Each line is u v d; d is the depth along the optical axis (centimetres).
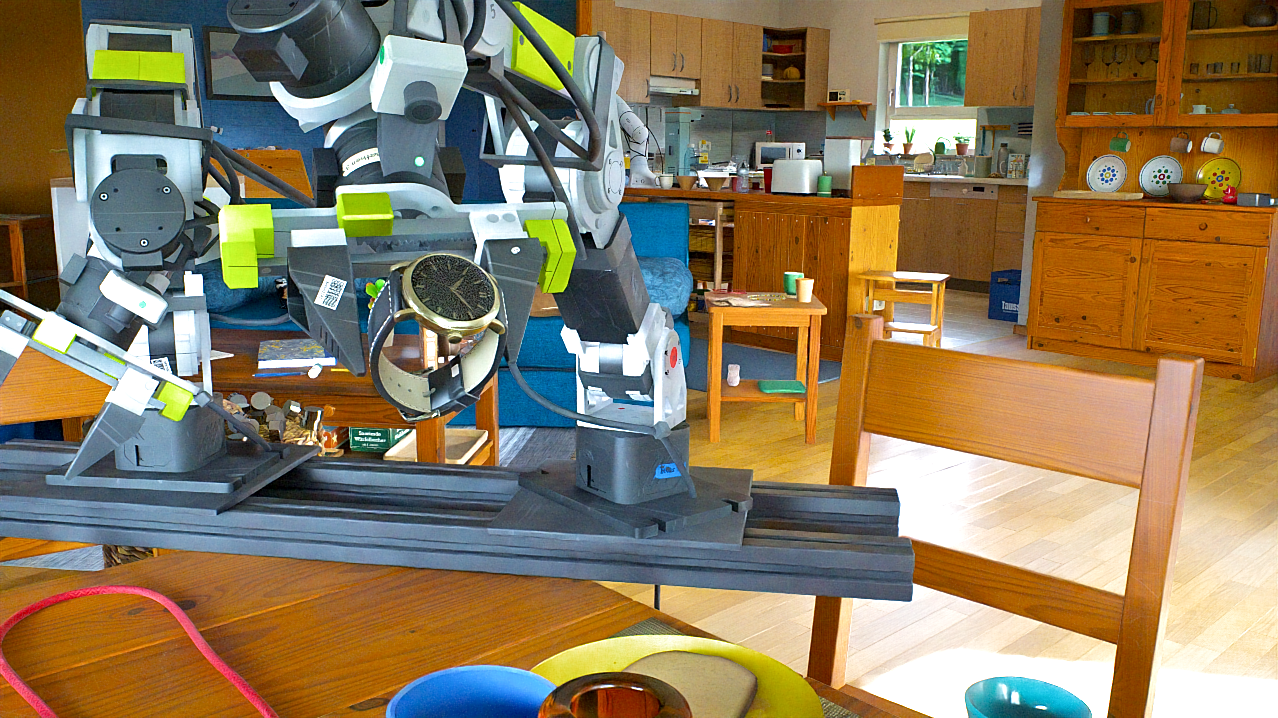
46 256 572.2
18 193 568.0
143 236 69.5
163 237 69.9
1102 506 340.2
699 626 251.5
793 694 67.3
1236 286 525.8
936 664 233.9
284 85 51.6
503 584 87.8
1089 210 574.1
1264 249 514.3
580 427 93.8
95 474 96.8
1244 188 558.2
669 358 90.1
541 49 57.1
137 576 88.2
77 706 67.6
